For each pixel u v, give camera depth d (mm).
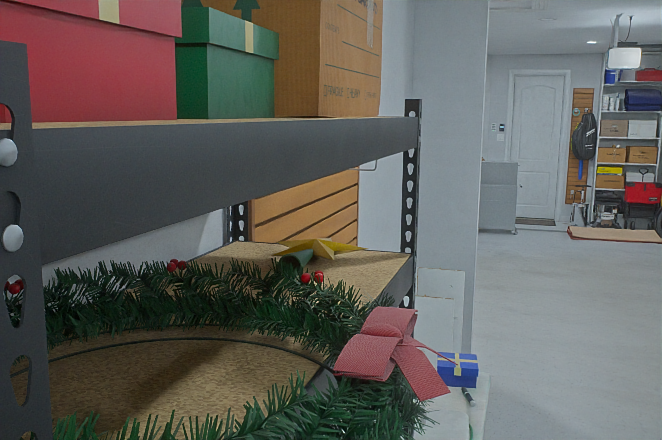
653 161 10259
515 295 6560
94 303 889
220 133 486
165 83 608
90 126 371
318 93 932
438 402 2441
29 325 303
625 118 10570
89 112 505
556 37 8421
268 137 578
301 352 856
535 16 6619
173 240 1328
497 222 9844
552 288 6839
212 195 480
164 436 438
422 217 4115
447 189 4042
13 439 297
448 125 3978
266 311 871
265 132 571
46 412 317
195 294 911
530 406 4079
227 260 1374
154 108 593
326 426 579
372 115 1259
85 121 501
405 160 1439
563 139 10886
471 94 3910
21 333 298
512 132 11200
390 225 3575
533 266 7812
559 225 10700
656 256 8443
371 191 3068
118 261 1149
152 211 402
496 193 9776
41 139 306
